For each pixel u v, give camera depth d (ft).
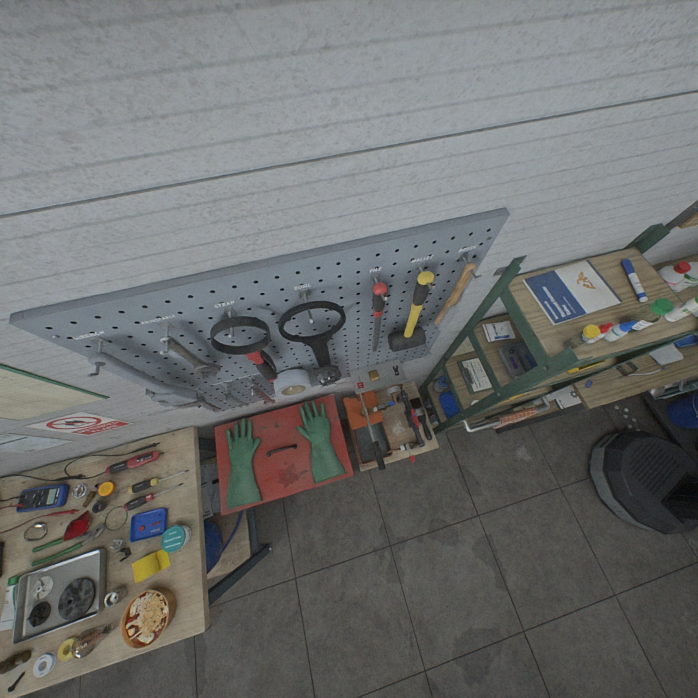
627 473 5.732
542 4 0.975
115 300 1.535
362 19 0.887
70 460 3.843
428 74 1.065
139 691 5.089
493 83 1.154
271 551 5.896
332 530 6.062
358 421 4.540
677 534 6.052
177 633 3.149
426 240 1.795
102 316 1.612
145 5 0.753
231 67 0.903
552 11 0.999
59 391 2.277
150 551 3.445
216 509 5.607
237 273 1.606
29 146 0.938
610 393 4.228
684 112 1.543
